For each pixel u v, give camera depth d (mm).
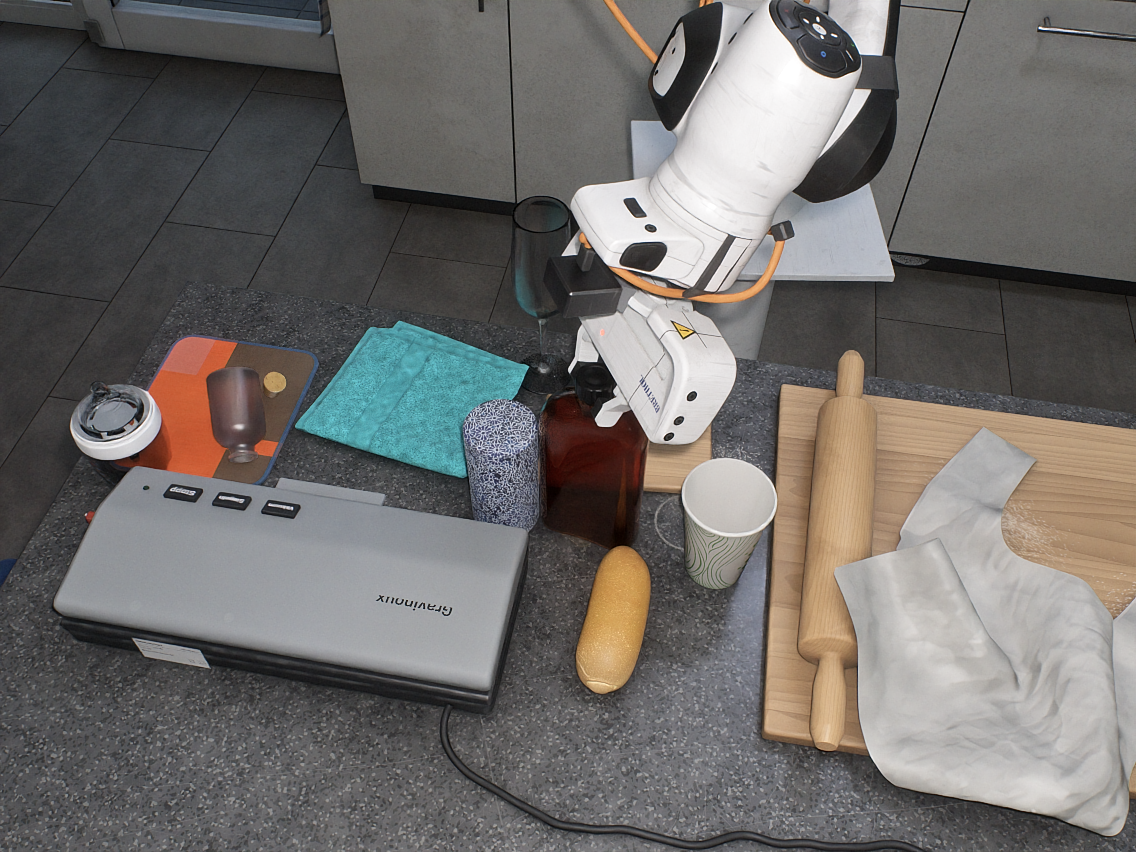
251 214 2634
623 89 2214
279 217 2628
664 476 985
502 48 2191
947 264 2505
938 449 1002
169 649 847
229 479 989
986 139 2149
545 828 788
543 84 2241
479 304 2437
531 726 839
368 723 839
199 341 1103
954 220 2319
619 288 705
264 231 2593
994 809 801
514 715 845
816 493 918
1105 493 971
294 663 828
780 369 1090
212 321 1125
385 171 2511
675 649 884
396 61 2264
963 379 2303
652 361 728
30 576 922
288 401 1052
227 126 2873
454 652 805
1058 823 795
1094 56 1971
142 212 2634
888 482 976
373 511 892
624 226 666
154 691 855
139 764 816
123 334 2363
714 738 835
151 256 2530
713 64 669
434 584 836
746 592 920
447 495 983
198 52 3044
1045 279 2486
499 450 853
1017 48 1987
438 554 853
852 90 635
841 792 808
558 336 1117
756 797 805
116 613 828
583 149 2354
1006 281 2507
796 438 1008
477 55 2215
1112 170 2151
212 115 2902
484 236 2590
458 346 1091
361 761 820
